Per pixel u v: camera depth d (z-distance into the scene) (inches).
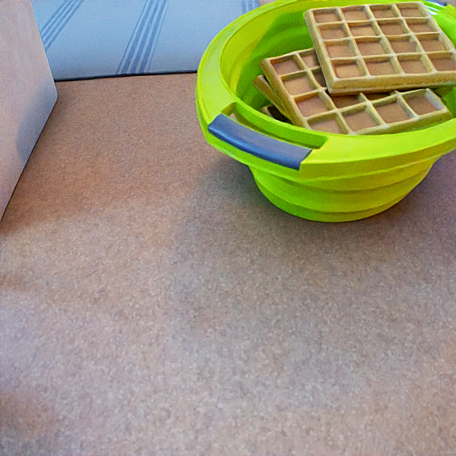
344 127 15.43
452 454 11.65
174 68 26.96
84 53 29.20
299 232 17.67
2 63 18.00
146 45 29.58
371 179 14.98
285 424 12.54
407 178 15.70
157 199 19.11
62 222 18.31
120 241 17.51
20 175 20.56
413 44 17.19
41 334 14.66
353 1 21.42
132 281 16.18
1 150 18.29
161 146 21.71
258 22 19.18
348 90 16.15
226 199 19.02
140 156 21.21
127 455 11.95
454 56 16.34
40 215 18.63
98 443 12.17
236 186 19.58
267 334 14.61
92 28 32.41
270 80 17.71
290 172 11.99
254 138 12.30
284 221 18.09
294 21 20.93
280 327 14.78
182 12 33.90
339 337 14.46
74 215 18.57
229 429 12.47
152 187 19.65
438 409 12.60
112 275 16.37
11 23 18.61
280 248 17.12
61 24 33.50
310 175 11.96
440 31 17.24
